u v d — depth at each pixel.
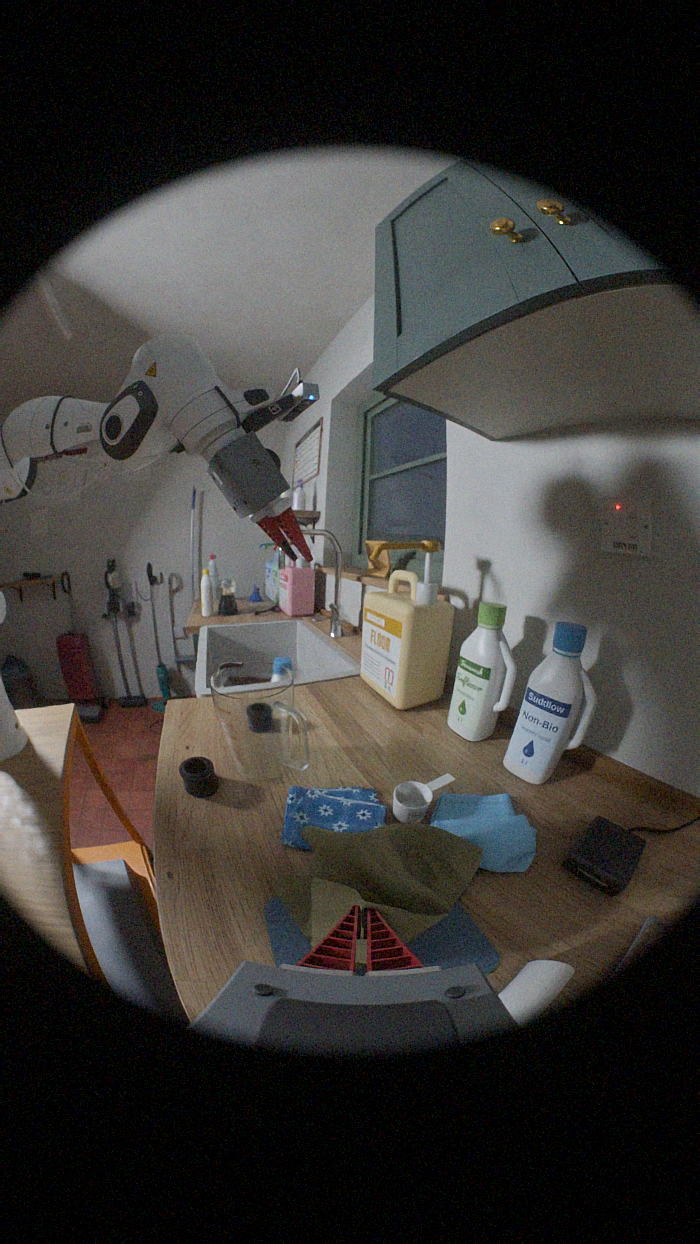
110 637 1.754
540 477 0.426
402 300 0.276
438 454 0.885
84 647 1.444
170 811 0.254
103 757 1.154
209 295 0.668
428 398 0.377
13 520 1.093
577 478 0.359
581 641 0.299
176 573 1.955
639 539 0.262
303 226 0.352
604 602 0.342
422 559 1.008
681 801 0.137
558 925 0.091
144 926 0.255
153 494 1.747
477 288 0.159
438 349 0.246
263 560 2.264
